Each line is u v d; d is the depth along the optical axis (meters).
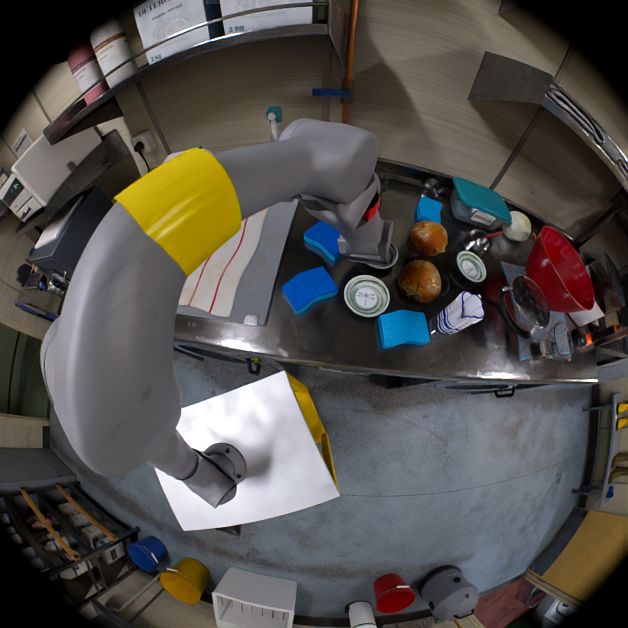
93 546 0.467
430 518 1.027
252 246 0.505
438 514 1.034
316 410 1.264
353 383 1.318
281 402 0.455
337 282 0.489
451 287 0.496
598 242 0.484
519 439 1.175
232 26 0.120
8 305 0.574
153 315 0.065
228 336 0.445
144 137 0.418
